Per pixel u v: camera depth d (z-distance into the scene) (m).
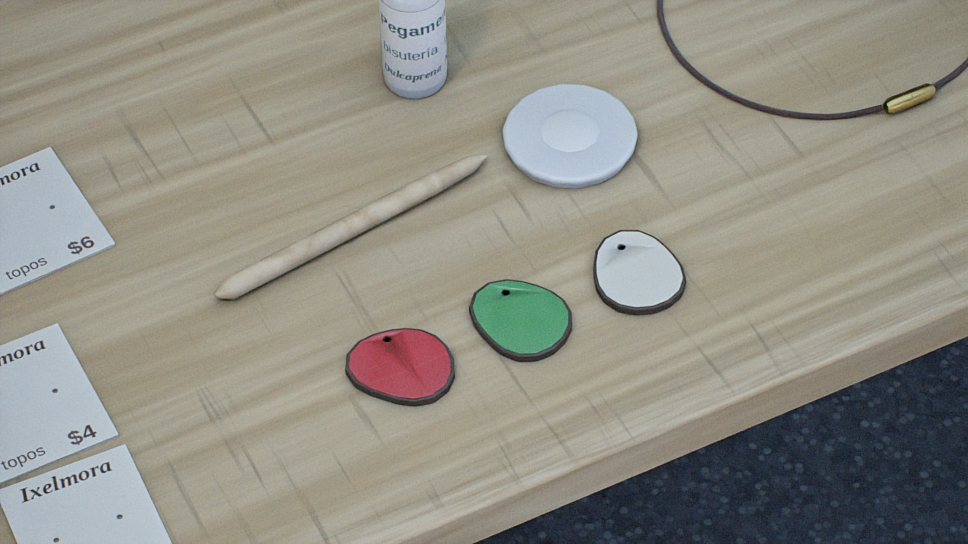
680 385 1.079
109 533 1.037
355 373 1.080
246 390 1.080
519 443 1.063
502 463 1.057
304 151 1.159
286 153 1.158
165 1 1.216
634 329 1.097
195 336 1.097
